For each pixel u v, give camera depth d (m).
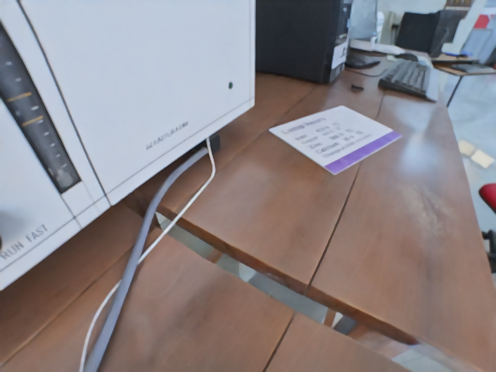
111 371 0.153
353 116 0.471
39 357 0.158
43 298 0.193
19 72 0.132
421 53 1.172
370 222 0.263
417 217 0.265
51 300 0.192
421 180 0.318
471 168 1.795
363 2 0.793
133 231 0.258
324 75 0.607
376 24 0.887
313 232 0.256
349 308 0.196
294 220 0.269
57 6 0.126
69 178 0.177
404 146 0.390
